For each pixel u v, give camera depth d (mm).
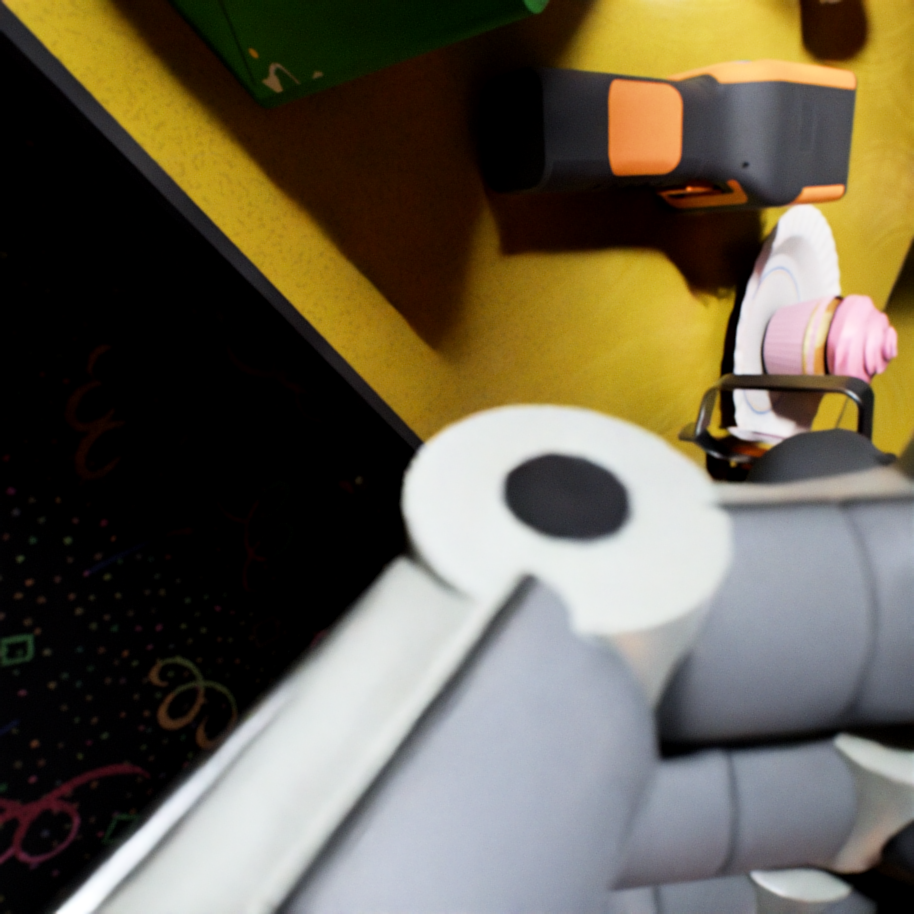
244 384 996
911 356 1009
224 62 181
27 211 773
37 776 886
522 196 275
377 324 235
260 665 1099
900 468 60
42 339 805
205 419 964
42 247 789
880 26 524
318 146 207
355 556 1201
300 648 1150
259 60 172
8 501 809
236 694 1077
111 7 163
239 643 1065
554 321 303
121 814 976
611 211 319
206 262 202
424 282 246
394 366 243
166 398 920
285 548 1095
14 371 791
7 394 790
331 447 1124
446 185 246
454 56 238
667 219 355
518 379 292
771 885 86
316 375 238
